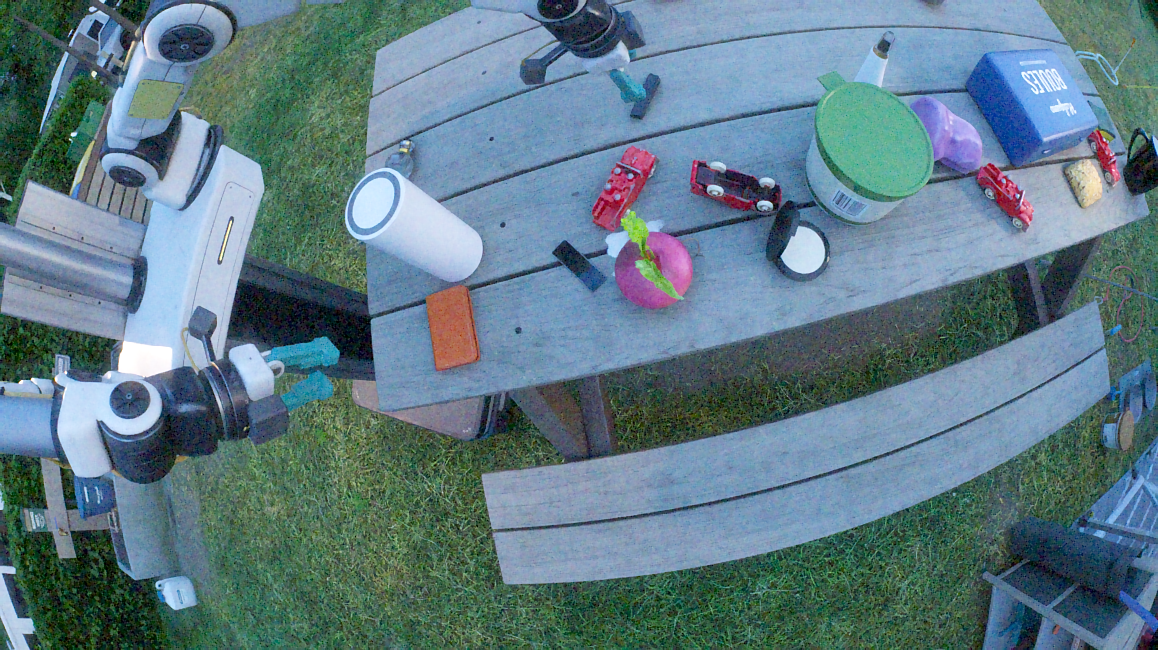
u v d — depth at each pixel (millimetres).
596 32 373
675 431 1181
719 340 489
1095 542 376
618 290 530
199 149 416
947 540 873
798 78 510
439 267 523
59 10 2311
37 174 1281
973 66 426
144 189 364
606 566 753
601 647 1095
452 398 565
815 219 479
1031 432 537
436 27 710
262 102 2069
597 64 420
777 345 1145
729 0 560
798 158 495
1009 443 555
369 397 1172
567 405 777
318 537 1438
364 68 1810
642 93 486
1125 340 659
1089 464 679
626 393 1235
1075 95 276
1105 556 296
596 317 532
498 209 592
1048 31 357
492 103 639
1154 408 501
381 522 1372
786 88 513
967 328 972
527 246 571
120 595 1456
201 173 404
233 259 444
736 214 507
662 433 1175
